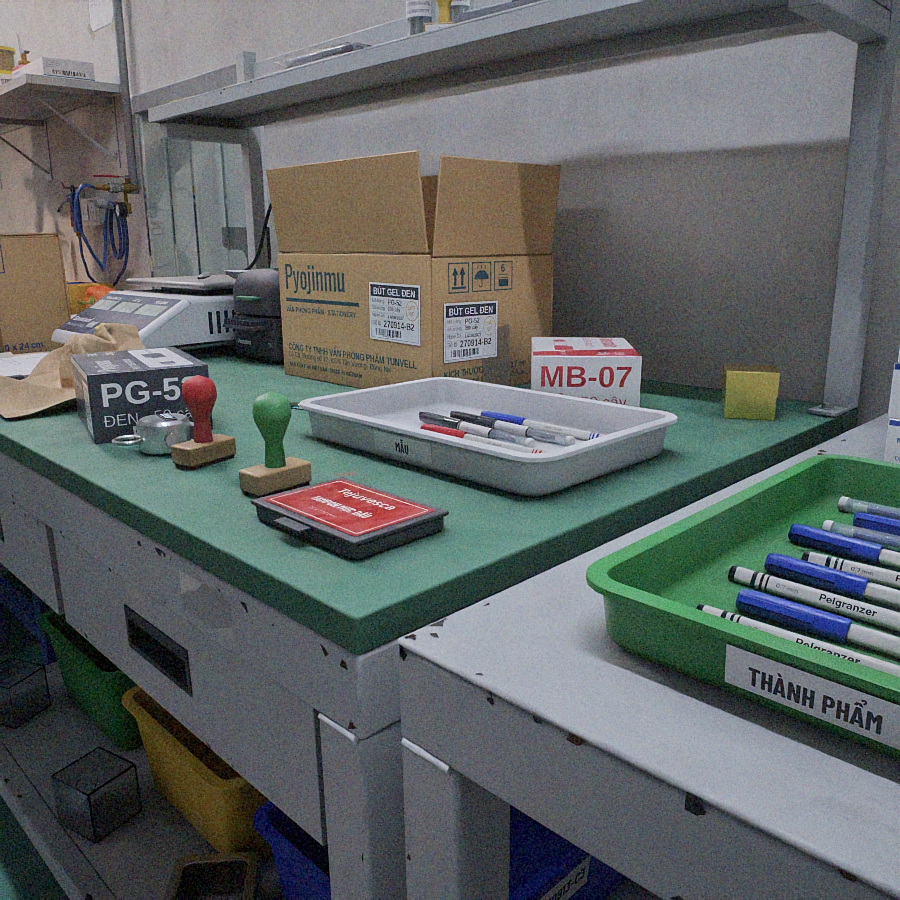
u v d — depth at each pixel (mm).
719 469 652
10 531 851
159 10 1826
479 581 458
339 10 1392
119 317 1284
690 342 1037
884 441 728
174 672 601
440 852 382
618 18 861
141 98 1909
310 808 481
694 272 1014
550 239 1010
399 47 962
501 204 928
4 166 2766
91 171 2250
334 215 968
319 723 459
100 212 2181
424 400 857
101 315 1332
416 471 645
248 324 1180
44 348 1466
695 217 999
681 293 1033
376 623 406
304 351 1075
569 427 756
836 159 869
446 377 873
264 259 1629
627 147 1047
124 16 1951
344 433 711
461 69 1121
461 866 377
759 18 826
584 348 861
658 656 342
